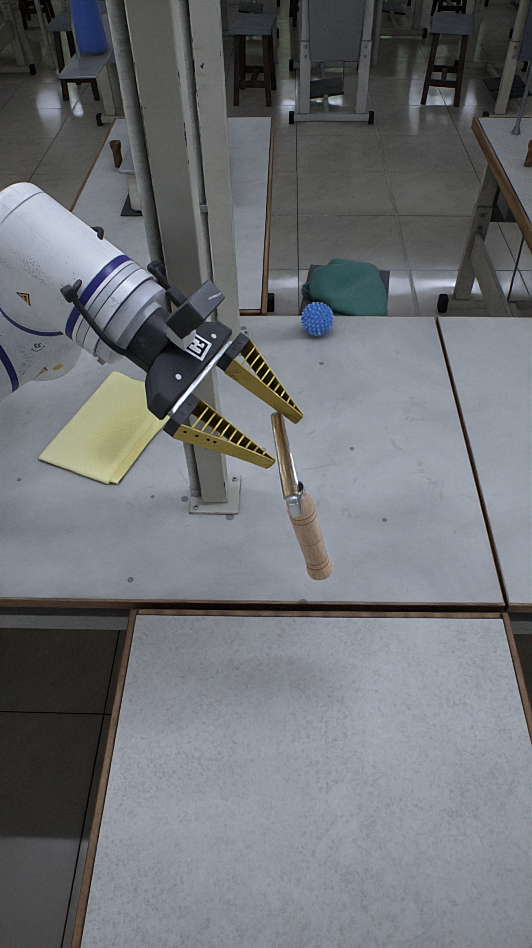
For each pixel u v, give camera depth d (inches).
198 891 26.84
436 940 25.58
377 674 33.09
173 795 29.37
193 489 40.17
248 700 32.28
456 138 147.92
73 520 39.86
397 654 33.80
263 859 27.61
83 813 55.31
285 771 30.01
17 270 22.64
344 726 31.36
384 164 139.02
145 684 32.88
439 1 203.42
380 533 38.94
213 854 27.76
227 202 41.30
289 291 107.17
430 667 33.30
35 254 22.36
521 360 49.49
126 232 63.11
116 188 69.45
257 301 55.03
